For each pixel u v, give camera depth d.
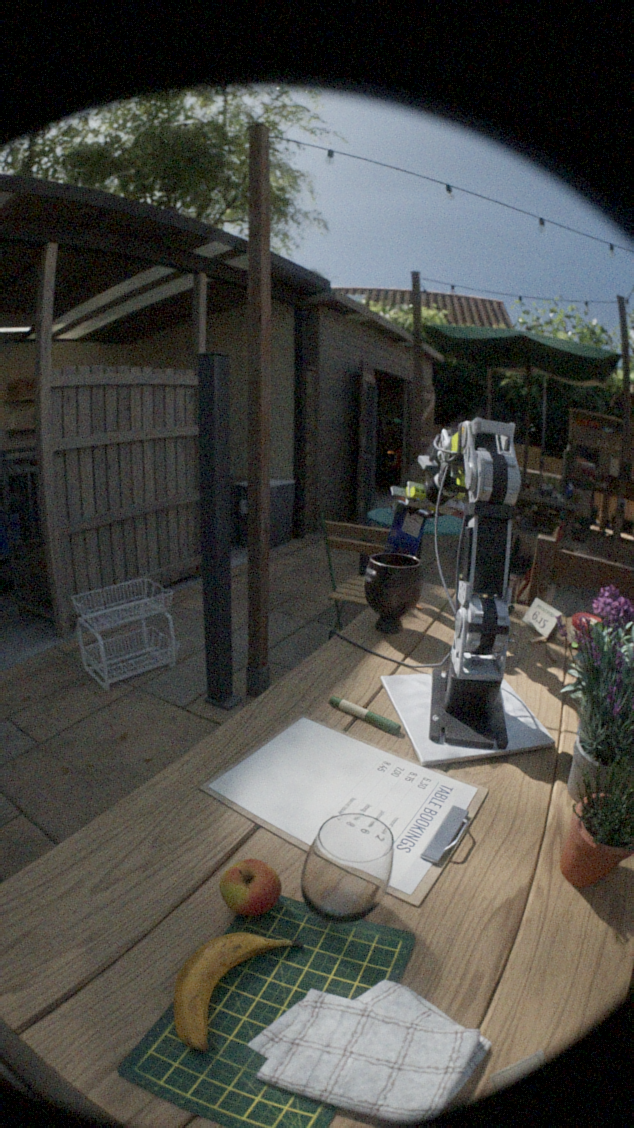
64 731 1.994
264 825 0.550
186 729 2.051
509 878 0.439
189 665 2.569
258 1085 0.241
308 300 4.196
